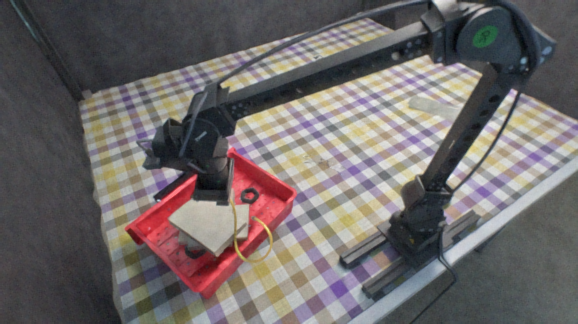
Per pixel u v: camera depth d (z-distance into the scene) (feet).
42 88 2.993
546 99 3.909
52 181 2.167
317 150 3.421
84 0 3.583
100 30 3.857
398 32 1.297
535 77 3.889
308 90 1.416
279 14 5.036
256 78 4.481
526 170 3.162
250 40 5.070
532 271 5.404
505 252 5.659
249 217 2.706
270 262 2.524
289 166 3.262
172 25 4.253
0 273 1.236
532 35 1.109
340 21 1.284
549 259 5.550
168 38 4.339
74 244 2.038
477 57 1.211
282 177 3.157
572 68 3.554
